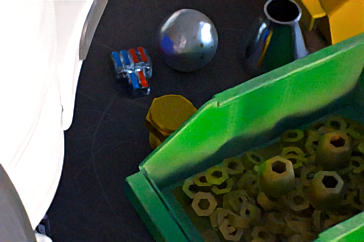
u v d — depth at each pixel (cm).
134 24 70.7
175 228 56.1
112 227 60.3
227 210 59.4
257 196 59.9
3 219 18.2
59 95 26.5
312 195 58.5
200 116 57.6
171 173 60.9
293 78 60.2
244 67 68.5
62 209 60.8
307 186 60.5
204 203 61.0
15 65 18.4
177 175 61.5
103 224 60.4
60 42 28.6
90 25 31.6
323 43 70.9
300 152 62.6
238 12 72.2
